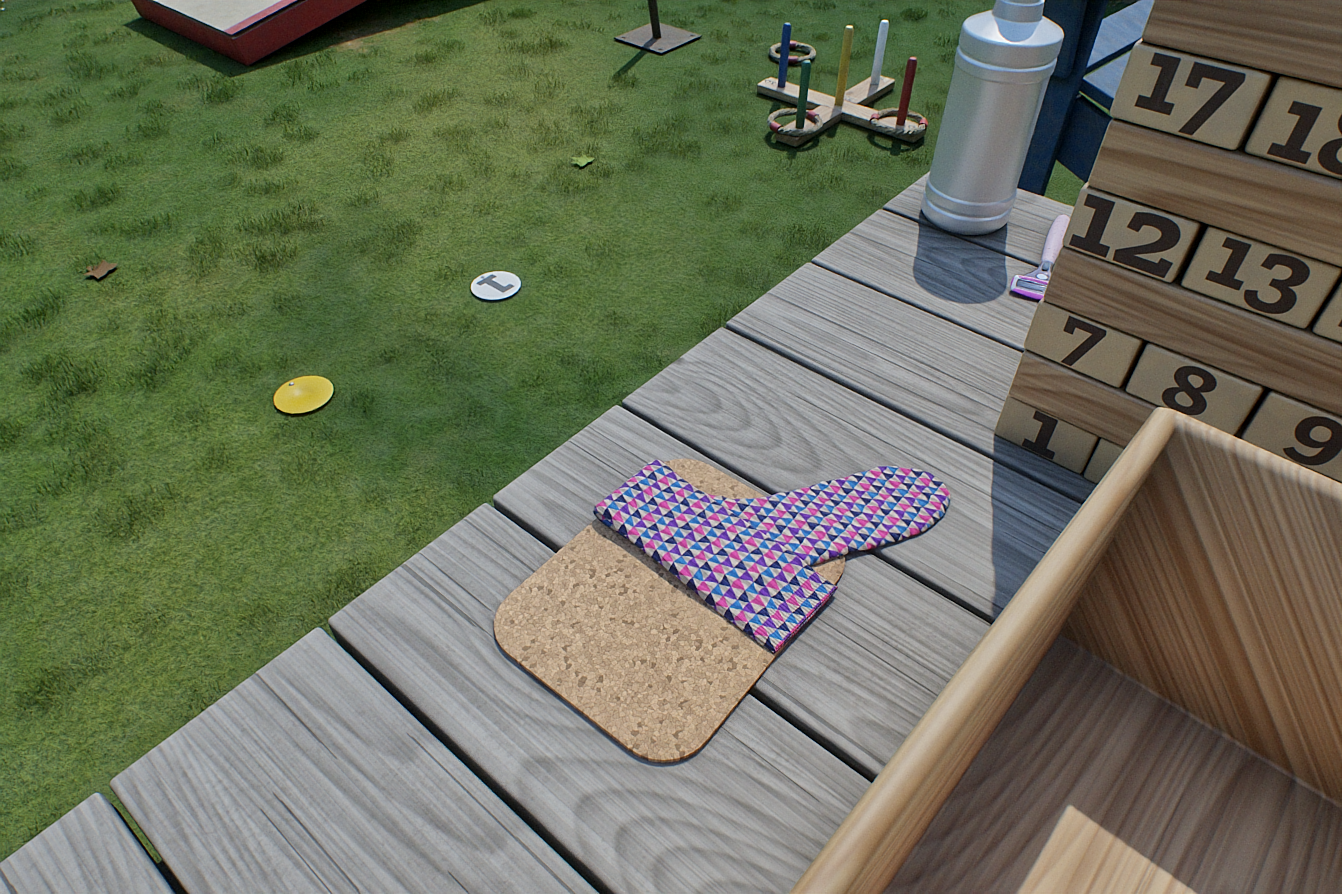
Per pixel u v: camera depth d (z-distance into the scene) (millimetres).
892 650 482
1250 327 456
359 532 1168
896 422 617
